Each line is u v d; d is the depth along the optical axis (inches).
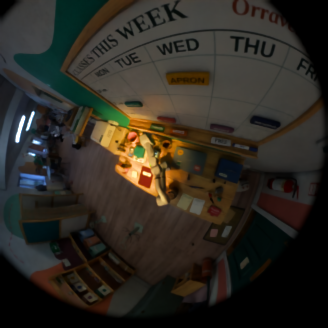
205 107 10.37
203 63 5.33
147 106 16.80
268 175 23.60
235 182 19.85
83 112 32.66
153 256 41.87
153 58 6.75
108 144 53.82
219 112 9.85
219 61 4.48
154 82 9.90
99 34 5.15
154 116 20.39
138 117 25.27
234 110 8.05
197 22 2.79
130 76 10.15
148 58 6.90
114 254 51.68
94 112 42.53
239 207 31.47
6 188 42.12
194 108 11.68
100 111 36.08
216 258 22.11
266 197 19.03
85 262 33.94
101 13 3.12
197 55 4.95
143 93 13.01
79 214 67.75
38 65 10.81
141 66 8.11
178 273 26.33
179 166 33.35
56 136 98.96
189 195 28.60
